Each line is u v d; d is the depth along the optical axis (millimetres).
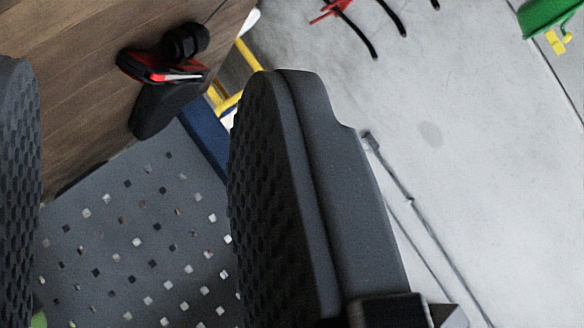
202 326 10216
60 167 518
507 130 1648
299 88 77
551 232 1722
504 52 1470
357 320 53
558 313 1914
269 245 72
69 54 302
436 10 1553
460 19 1536
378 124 2233
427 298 2777
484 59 1555
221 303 683
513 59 1457
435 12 1603
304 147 70
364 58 2043
